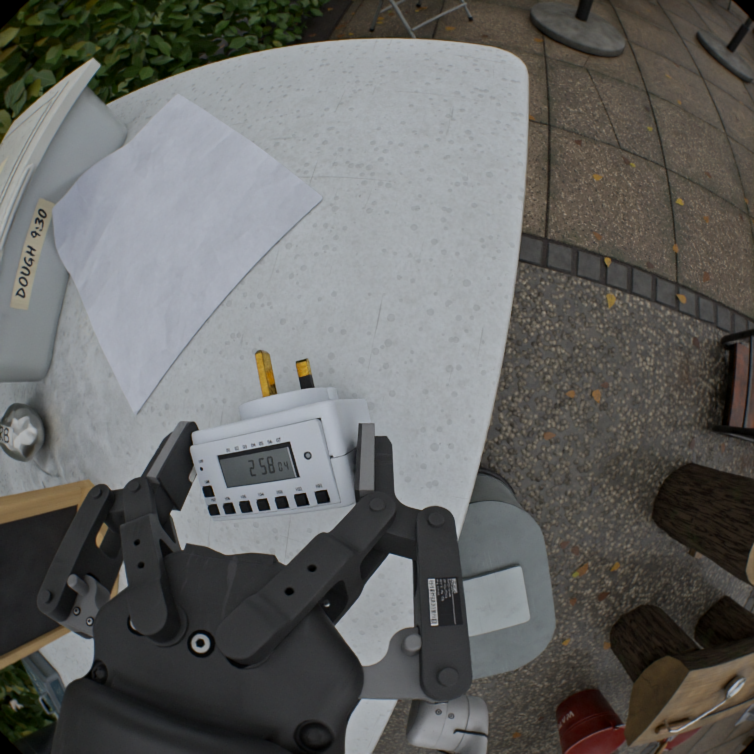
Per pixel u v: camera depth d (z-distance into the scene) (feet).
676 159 2.646
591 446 2.774
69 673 0.832
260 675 0.192
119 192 0.801
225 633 0.199
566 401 2.835
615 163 2.800
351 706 0.186
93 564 0.268
